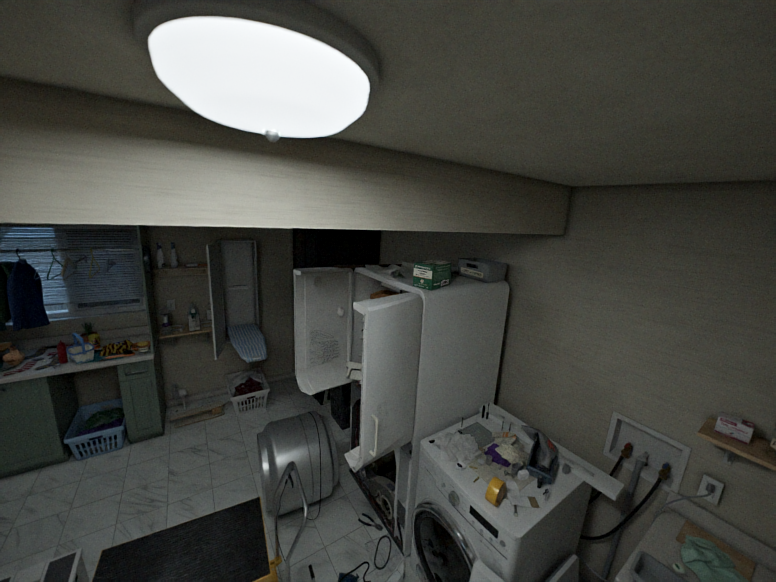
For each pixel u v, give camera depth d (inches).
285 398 149.07
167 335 121.93
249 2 12.55
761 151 31.68
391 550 83.60
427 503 67.47
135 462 106.46
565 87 20.27
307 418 96.80
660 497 62.04
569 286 74.51
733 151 32.54
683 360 57.71
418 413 72.02
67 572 59.67
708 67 16.43
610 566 70.84
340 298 91.00
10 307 88.12
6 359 94.68
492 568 55.39
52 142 25.42
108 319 119.01
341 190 40.67
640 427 64.09
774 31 13.03
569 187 71.35
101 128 26.92
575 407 75.36
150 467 104.91
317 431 92.50
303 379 88.71
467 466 65.48
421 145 39.75
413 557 77.46
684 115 23.56
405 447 76.17
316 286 85.81
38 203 25.69
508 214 60.90
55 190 26.11
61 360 98.99
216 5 12.46
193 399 141.75
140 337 123.09
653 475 63.54
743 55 15.03
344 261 136.71
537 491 60.13
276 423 94.33
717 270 53.01
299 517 91.27
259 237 144.01
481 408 83.93
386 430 61.85
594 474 66.49
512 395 90.39
